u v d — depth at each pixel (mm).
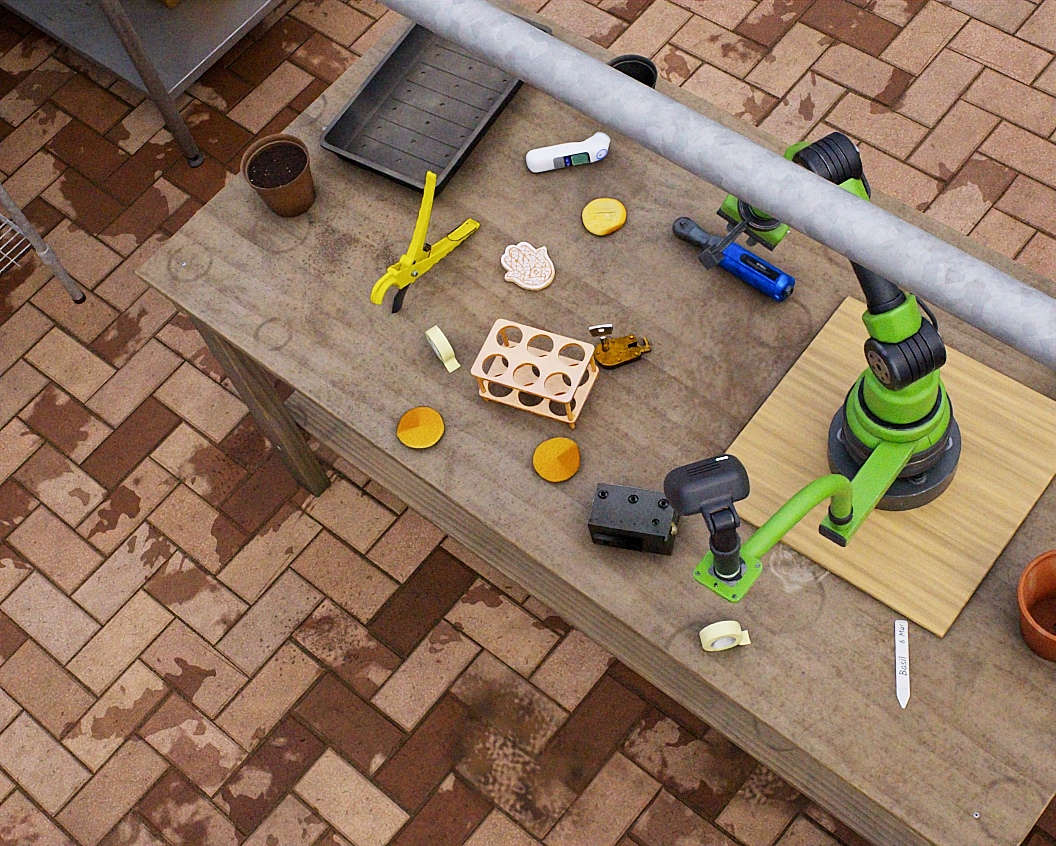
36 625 3107
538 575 2719
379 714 2904
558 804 2767
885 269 803
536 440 2222
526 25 911
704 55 3575
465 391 2281
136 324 3443
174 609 3077
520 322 2326
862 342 2207
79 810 2899
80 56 3884
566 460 2182
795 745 1957
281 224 2490
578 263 2364
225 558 3117
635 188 2417
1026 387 2133
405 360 2324
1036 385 2144
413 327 2352
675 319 2287
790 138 3420
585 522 2146
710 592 2067
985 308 774
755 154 837
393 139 2539
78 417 3343
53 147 3745
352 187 2505
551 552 2132
